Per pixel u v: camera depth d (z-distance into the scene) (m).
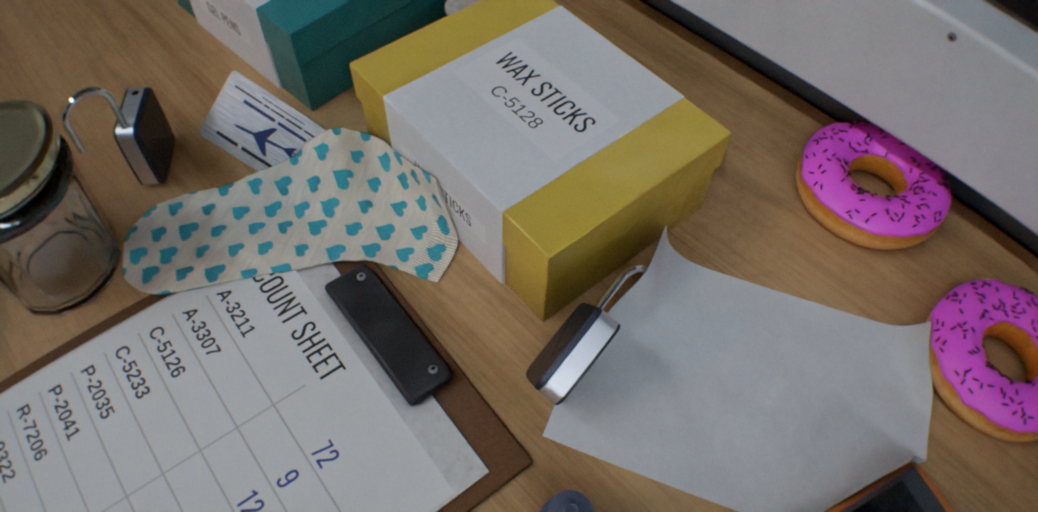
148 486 0.383
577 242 0.401
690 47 0.609
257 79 0.574
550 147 0.435
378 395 0.417
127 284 0.462
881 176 0.520
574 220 0.405
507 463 0.398
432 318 0.453
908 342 0.444
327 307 0.450
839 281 0.477
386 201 0.499
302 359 0.429
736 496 0.394
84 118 0.547
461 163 0.427
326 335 0.438
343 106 0.559
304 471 0.391
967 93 0.412
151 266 0.467
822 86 0.488
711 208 0.510
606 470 0.401
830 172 0.485
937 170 0.491
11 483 0.378
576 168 0.427
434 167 0.452
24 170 0.365
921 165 0.493
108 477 0.384
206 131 0.493
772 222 0.504
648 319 0.454
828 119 0.564
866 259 0.488
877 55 0.444
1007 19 0.398
